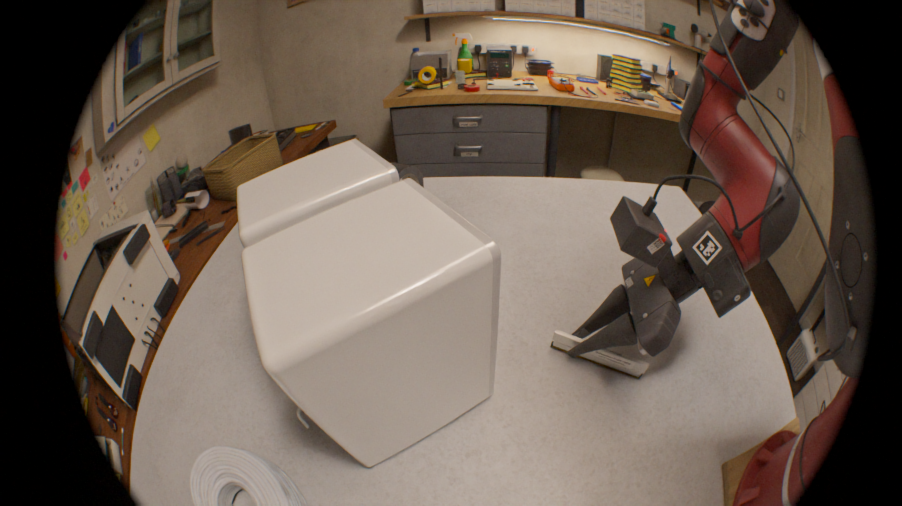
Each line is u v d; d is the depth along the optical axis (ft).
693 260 0.922
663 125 5.524
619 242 0.963
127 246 1.240
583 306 1.591
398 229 0.818
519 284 1.726
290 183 1.069
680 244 0.984
